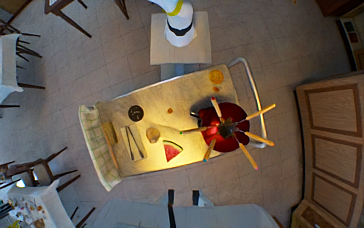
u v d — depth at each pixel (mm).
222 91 603
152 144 665
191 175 1505
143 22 1482
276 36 1250
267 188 1370
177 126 643
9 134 2040
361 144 501
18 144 1990
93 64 1607
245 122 392
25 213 997
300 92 1109
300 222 1054
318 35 1125
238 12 1303
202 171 1484
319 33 1118
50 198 1094
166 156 638
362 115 481
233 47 1351
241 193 1426
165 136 654
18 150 2004
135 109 650
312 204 1029
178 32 519
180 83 629
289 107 1284
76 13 1619
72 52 1652
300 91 1106
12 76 1164
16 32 1316
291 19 1185
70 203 1838
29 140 1908
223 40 1363
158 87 645
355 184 531
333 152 778
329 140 823
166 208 130
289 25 1200
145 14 1472
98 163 602
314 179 1032
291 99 1274
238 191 1431
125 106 674
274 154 1342
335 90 688
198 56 630
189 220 111
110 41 1556
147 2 1457
